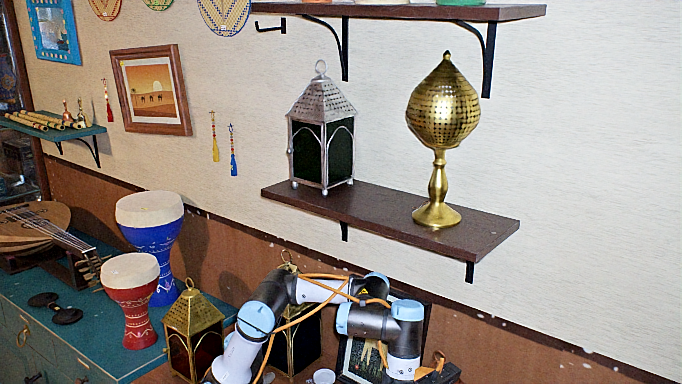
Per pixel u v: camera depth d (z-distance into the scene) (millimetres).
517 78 1079
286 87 1469
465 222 1142
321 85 1234
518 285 1199
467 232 1095
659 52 921
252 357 1179
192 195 1877
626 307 1068
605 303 1091
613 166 1013
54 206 2310
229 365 1181
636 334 1070
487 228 1113
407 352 1042
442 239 1064
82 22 2013
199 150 1784
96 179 2272
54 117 2262
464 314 1308
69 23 2019
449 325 1344
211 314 1517
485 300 1261
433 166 1251
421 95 1038
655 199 985
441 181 1117
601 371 1134
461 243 1048
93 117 2151
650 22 918
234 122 1639
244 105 1592
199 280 1993
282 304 1160
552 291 1154
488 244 1044
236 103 1611
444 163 1109
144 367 1603
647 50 931
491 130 1141
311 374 1560
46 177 2535
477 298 1273
